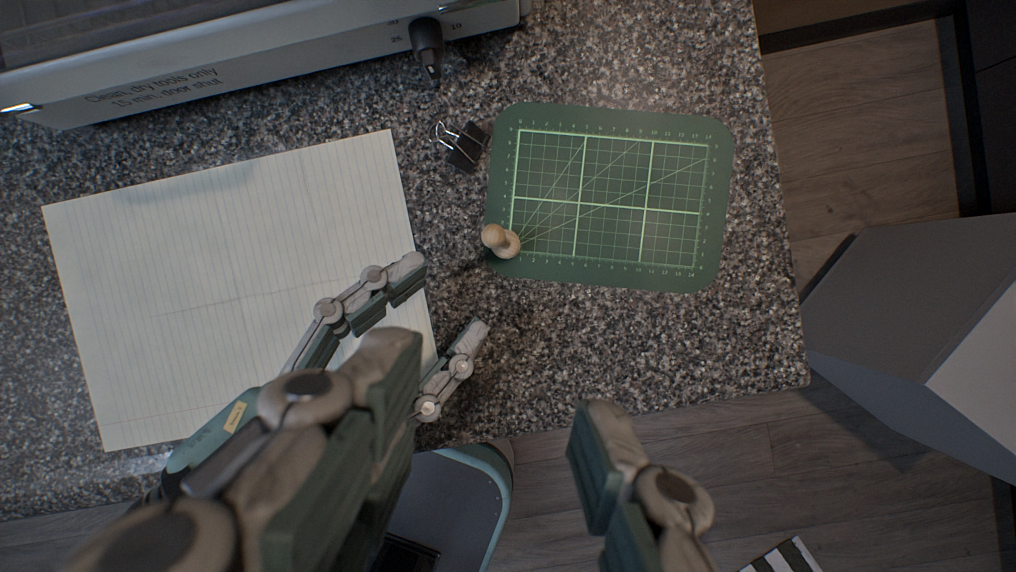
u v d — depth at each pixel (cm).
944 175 114.7
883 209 116.1
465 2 22.5
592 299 30.4
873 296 92.7
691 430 123.0
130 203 31.4
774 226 29.5
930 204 115.4
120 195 31.4
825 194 116.5
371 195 30.5
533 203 29.8
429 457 99.7
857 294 97.3
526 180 29.7
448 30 26.9
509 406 31.2
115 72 22.7
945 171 114.6
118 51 21.3
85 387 32.7
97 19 23.0
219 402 32.2
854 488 122.1
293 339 31.6
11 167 31.7
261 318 31.6
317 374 7.1
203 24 20.9
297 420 6.2
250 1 20.7
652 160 29.2
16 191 31.8
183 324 31.9
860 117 114.6
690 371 30.4
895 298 87.1
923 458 120.5
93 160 31.3
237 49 22.9
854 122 114.8
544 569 128.1
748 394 30.5
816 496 122.7
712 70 28.9
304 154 30.5
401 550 98.8
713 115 29.1
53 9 22.8
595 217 29.7
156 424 32.6
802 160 116.1
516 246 27.5
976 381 69.7
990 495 120.4
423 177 30.3
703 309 30.1
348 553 6.9
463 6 22.7
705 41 28.8
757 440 122.3
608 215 29.6
